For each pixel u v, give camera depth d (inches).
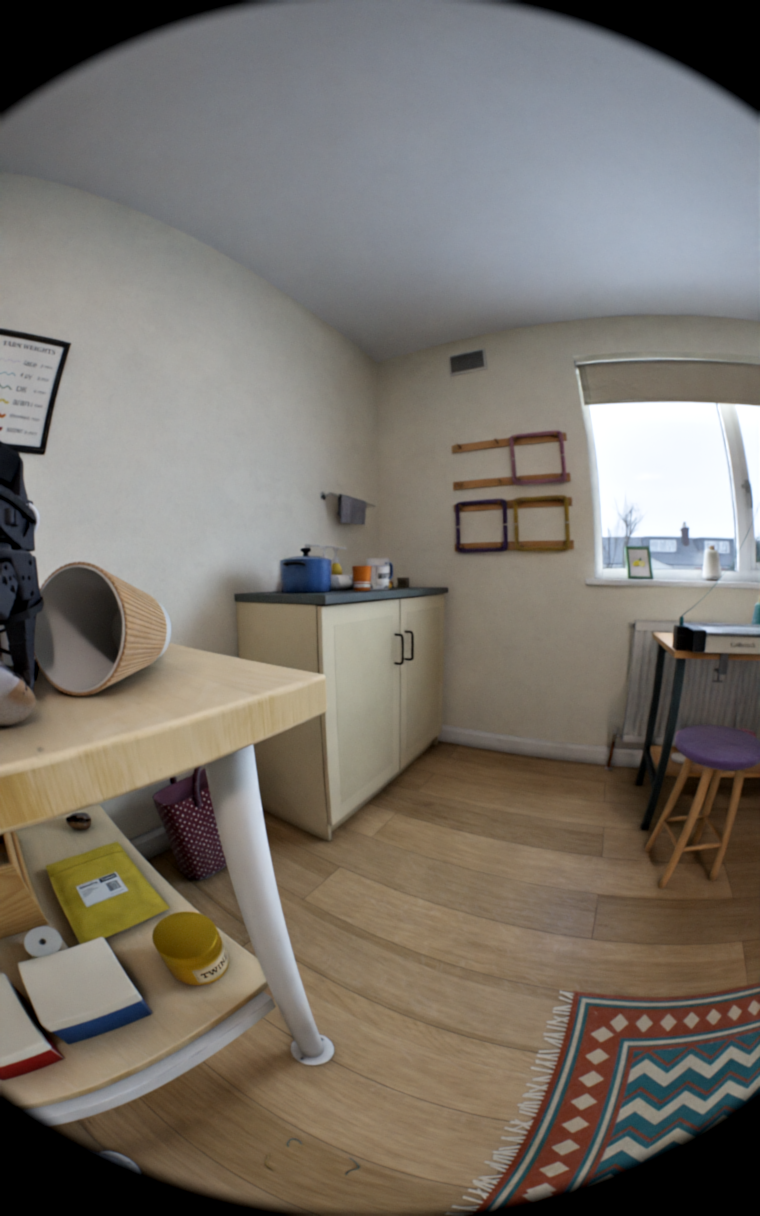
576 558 64.54
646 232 28.45
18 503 6.52
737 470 49.72
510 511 70.56
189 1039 8.72
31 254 16.85
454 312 61.81
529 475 67.30
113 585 8.98
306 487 64.87
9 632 6.85
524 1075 10.48
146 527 39.93
